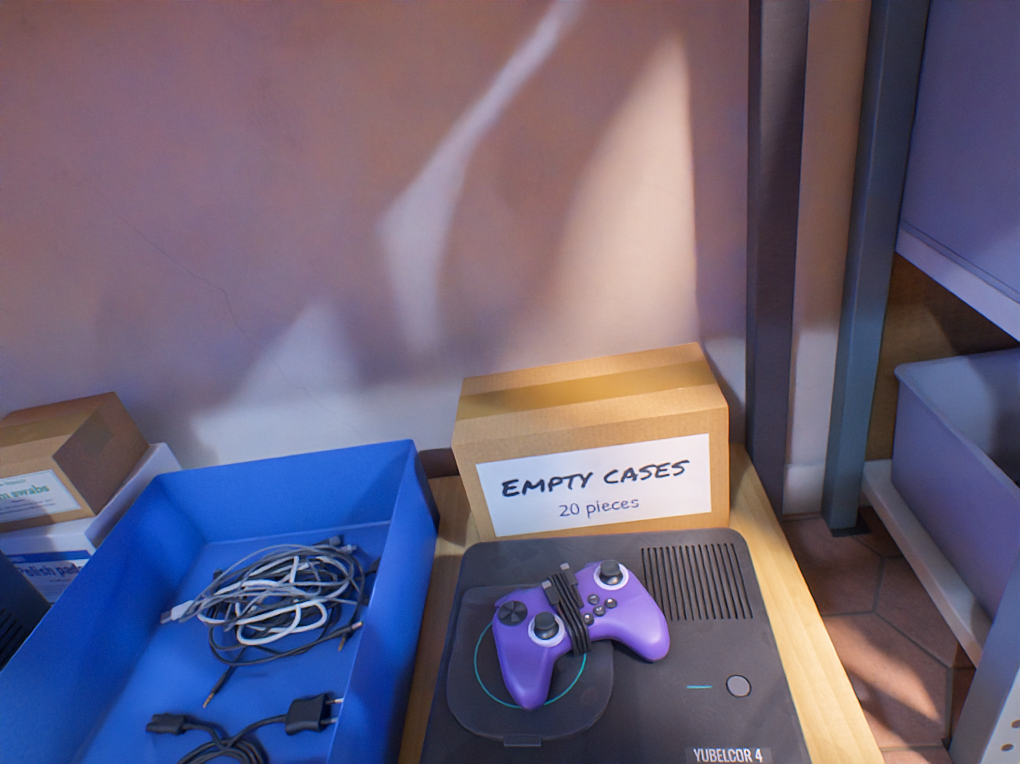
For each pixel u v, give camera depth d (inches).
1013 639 18.62
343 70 24.27
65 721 23.33
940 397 28.13
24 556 27.79
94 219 28.17
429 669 23.81
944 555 26.51
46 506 26.89
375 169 26.29
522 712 19.34
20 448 26.66
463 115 24.96
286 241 28.23
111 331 31.35
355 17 23.26
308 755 21.78
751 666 19.34
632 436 24.20
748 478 29.04
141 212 27.86
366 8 23.08
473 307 29.63
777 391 27.80
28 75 24.98
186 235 28.33
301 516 31.25
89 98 25.35
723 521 26.52
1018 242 18.01
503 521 26.90
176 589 30.11
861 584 30.59
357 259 28.55
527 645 19.78
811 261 27.56
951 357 27.49
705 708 18.53
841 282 28.05
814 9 22.40
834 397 30.18
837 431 30.42
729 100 24.17
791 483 33.89
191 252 28.78
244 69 24.41
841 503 32.53
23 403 34.14
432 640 24.89
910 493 28.52
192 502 30.96
